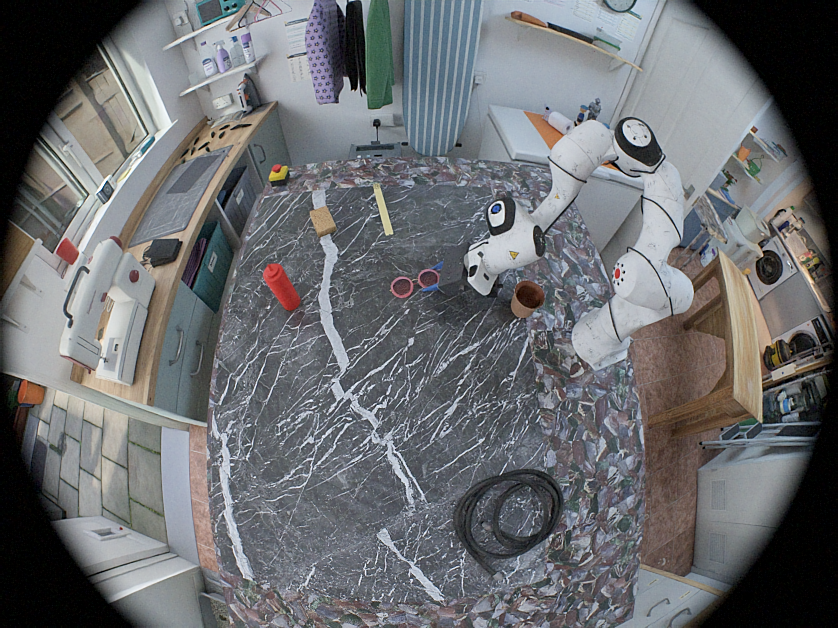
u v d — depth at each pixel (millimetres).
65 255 482
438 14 875
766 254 1723
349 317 815
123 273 556
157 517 1016
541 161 1198
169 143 1015
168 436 1295
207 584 865
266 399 706
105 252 477
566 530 566
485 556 546
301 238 934
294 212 988
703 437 1334
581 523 571
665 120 938
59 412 1123
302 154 1797
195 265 1078
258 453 641
